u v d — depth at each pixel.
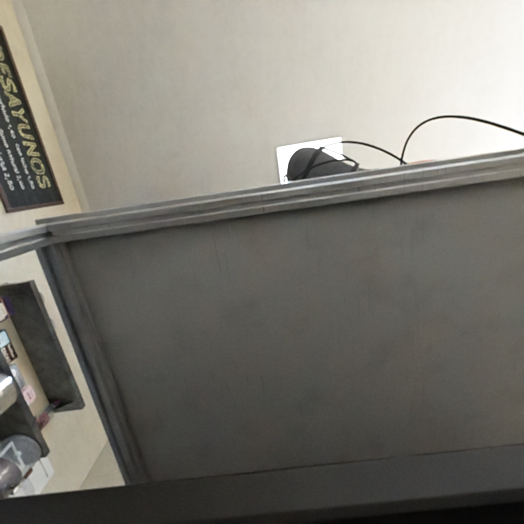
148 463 0.720
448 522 0.061
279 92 2.424
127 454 0.664
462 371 0.639
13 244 0.451
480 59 2.351
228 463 0.719
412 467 0.067
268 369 0.638
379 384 0.649
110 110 2.466
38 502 0.072
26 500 0.073
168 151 2.561
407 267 0.568
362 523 0.061
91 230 0.519
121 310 0.597
